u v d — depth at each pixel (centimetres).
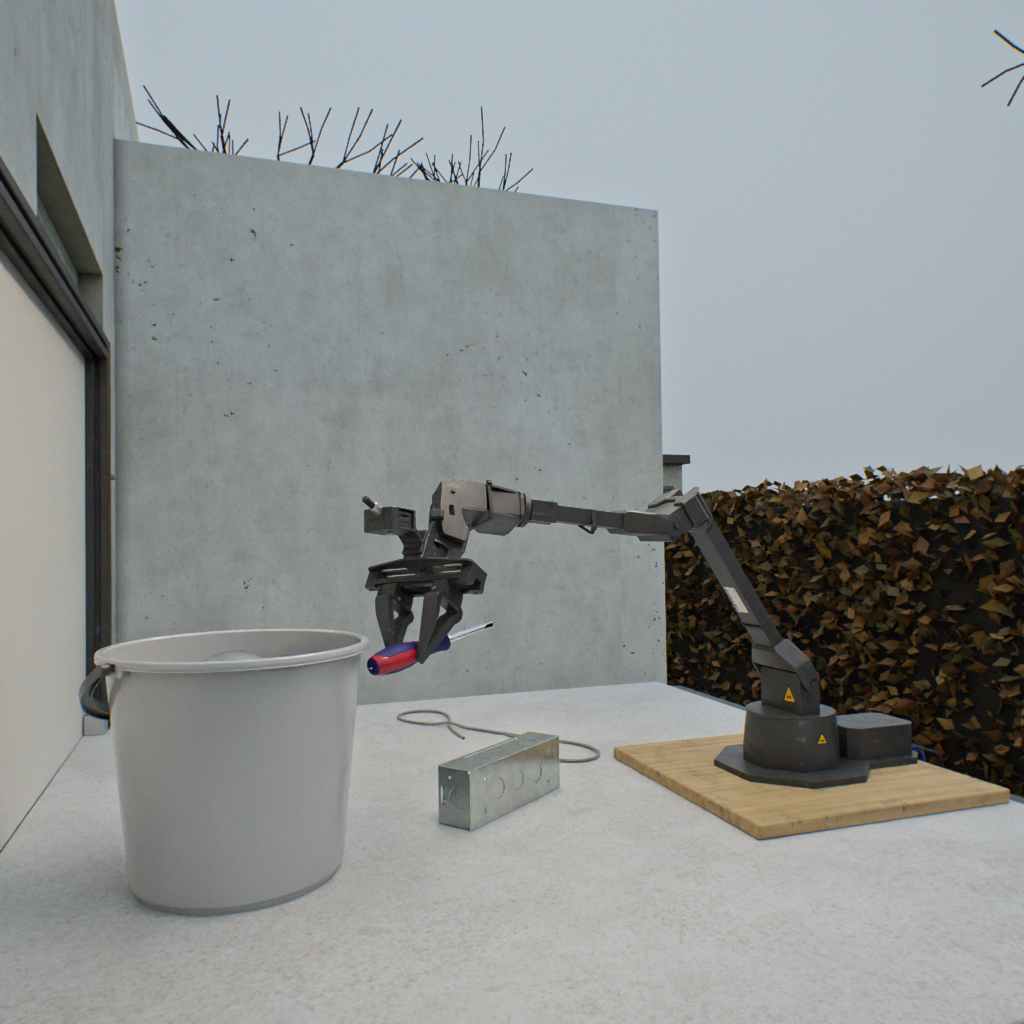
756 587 501.4
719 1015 62.5
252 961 71.4
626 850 94.8
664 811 107.7
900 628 386.8
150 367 280.3
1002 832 99.0
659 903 81.2
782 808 102.9
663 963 70.0
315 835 84.5
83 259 232.0
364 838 99.7
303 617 294.8
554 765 117.2
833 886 84.6
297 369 296.4
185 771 78.7
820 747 115.6
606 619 334.2
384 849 96.1
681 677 570.5
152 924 78.5
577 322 333.3
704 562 549.2
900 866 89.4
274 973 69.4
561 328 330.9
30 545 113.4
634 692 187.3
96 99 235.8
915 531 388.5
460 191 318.4
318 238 300.0
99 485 160.1
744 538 512.1
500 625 319.2
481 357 319.5
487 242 321.5
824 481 499.6
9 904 83.4
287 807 81.8
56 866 92.8
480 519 105.8
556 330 330.2
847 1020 61.7
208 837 79.2
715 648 542.4
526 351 325.7
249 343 291.2
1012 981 66.7
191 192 286.1
